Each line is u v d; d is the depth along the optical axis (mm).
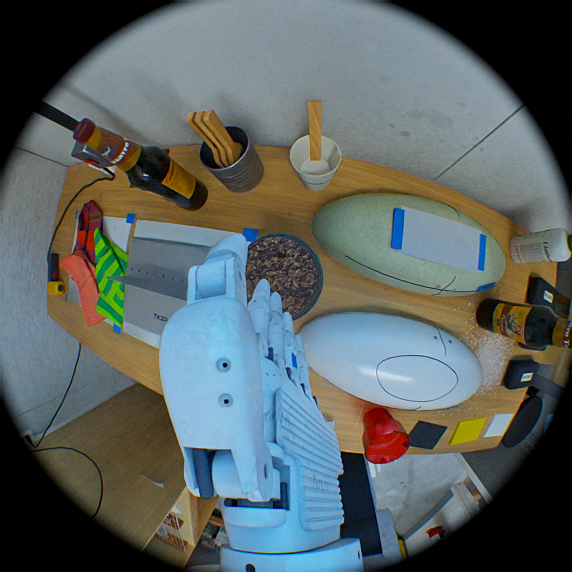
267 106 259
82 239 408
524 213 252
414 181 328
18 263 389
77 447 506
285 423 66
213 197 387
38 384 470
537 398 469
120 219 426
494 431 297
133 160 199
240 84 213
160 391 429
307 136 276
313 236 351
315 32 115
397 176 333
